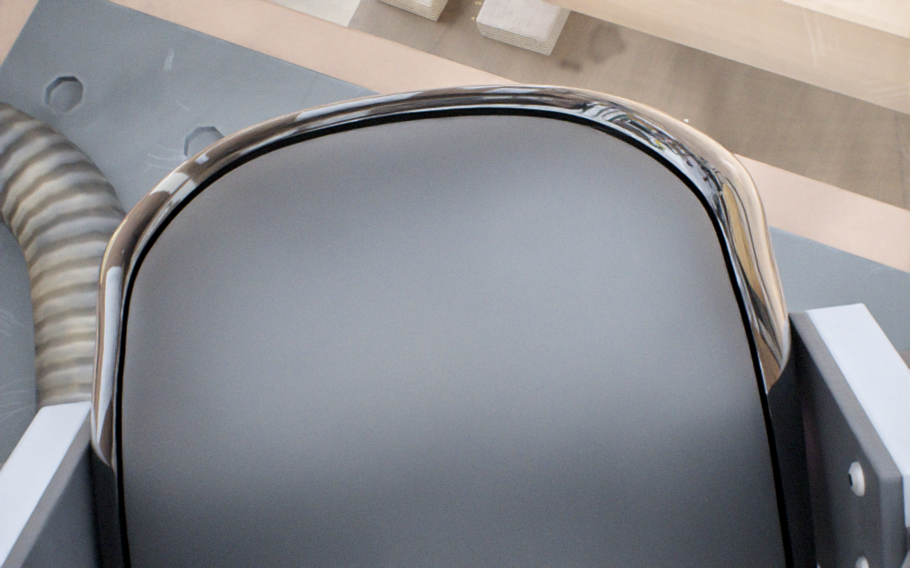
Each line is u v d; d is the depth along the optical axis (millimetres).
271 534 121
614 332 119
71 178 467
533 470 118
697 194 146
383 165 126
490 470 117
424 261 119
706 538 122
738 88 900
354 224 122
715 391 122
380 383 117
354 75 501
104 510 130
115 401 129
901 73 466
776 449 126
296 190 126
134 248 133
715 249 126
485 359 117
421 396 117
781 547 126
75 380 441
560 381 118
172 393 124
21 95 517
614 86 915
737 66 905
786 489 126
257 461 120
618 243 122
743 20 478
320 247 121
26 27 526
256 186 128
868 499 114
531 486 118
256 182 128
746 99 897
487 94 134
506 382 117
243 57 506
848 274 444
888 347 130
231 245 124
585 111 132
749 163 465
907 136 871
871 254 449
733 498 123
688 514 122
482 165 124
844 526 125
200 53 509
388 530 118
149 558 127
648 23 506
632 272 121
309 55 506
